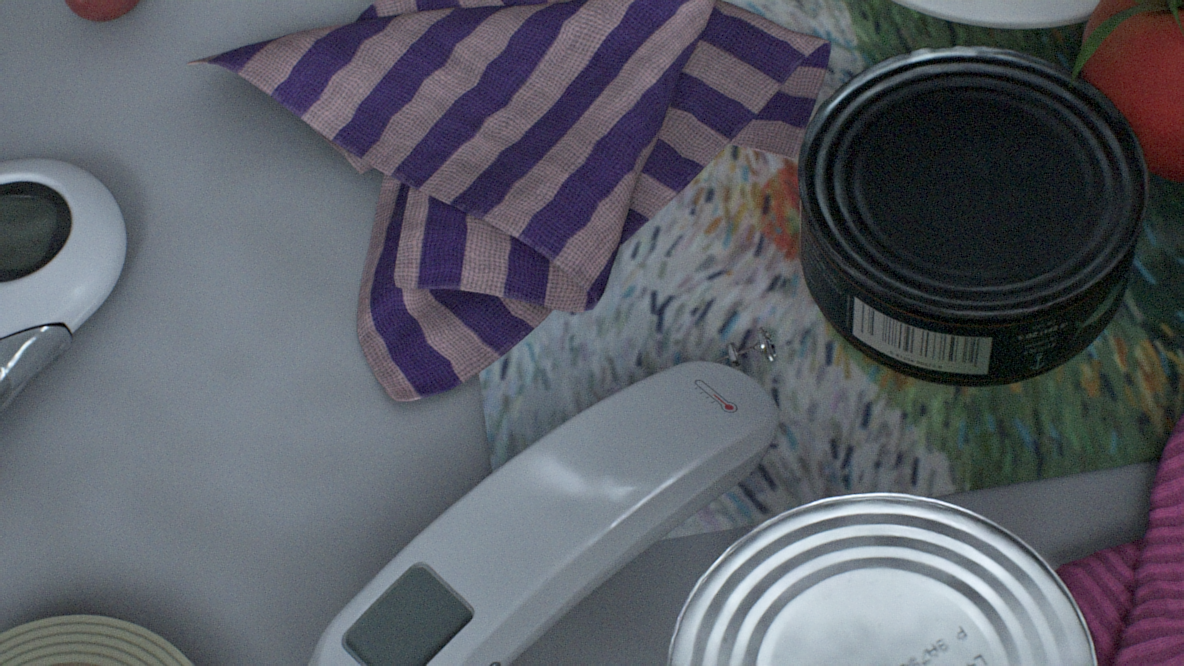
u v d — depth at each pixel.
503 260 0.559
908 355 0.533
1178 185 0.574
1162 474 0.502
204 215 0.589
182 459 0.543
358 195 0.589
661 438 0.496
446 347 0.553
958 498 0.525
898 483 0.526
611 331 0.556
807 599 0.398
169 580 0.523
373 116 0.588
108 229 0.564
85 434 0.549
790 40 0.599
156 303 0.572
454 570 0.473
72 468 0.544
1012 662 0.388
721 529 0.523
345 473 0.539
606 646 0.507
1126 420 0.532
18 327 0.546
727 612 0.397
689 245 0.571
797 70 0.602
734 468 0.507
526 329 0.556
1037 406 0.536
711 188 0.581
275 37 0.625
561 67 0.587
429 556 0.476
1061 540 0.517
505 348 0.553
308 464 0.541
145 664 0.491
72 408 0.554
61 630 0.497
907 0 0.594
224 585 0.522
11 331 0.545
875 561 0.402
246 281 0.575
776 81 0.595
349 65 0.594
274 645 0.512
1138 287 0.555
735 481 0.513
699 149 0.587
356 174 0.594
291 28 0.627
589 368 0.550
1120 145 0.542
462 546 0.476
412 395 0.547
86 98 0.616
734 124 0.590
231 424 0.549
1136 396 0.536
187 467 0.542
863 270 0.524
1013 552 0.401
